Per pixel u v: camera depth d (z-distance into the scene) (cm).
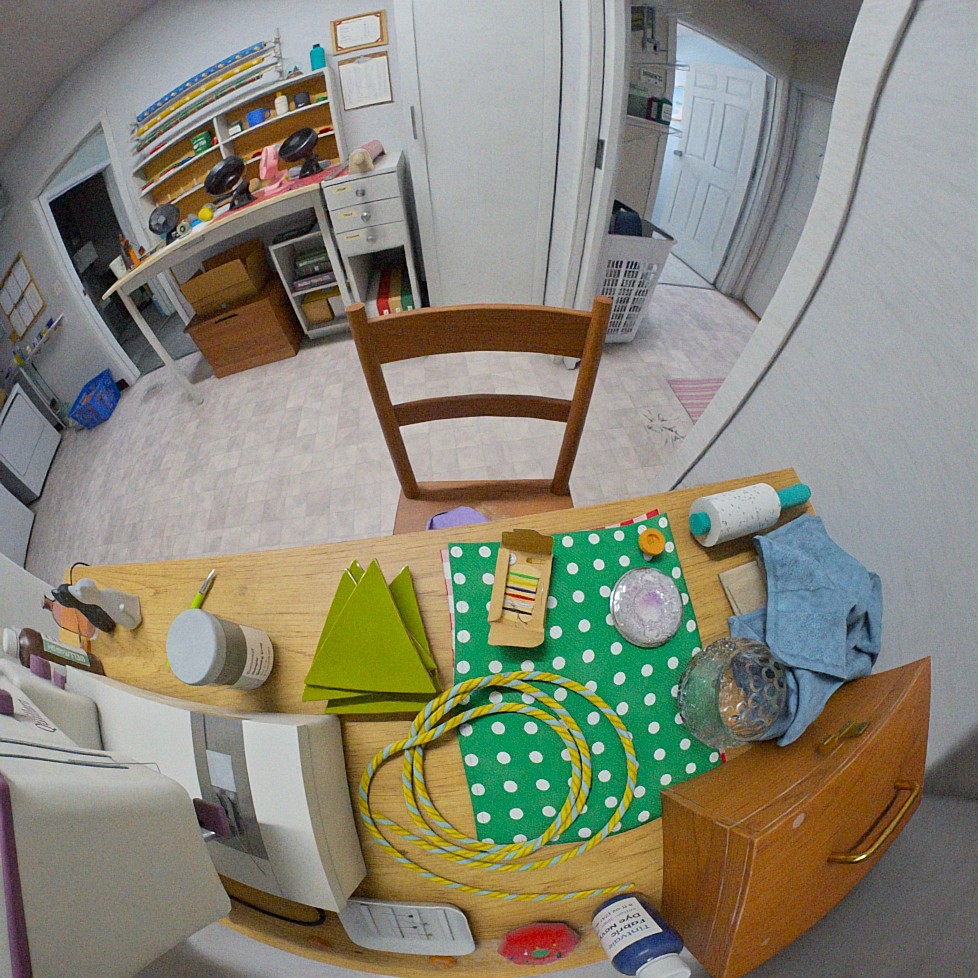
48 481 138.4
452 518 65.3
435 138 80.0
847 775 7.4
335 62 58.8
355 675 23.8
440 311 40.5
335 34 41.1
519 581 31.1
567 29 35.3
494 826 20.2
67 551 108.0
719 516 28.5
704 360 158.2
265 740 17.3
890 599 20.8
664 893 13.2
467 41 44.0
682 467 70.4
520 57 51.2
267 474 128.4
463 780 22.7
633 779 21.0
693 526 31.3
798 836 6.3
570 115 68.8
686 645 27.2
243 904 10.1
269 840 12.9
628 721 24.4
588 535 33.3
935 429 13.0
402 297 132.8
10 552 78.6
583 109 59.3
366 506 119.7
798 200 103.0
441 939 12.1
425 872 17.3
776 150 85.1
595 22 25.0
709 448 61.3
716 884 8.1
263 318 142.4
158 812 5.8
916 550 17.0
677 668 26.2
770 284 165.3
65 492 130.6
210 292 124.2
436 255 122.5
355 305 38.6
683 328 173.1
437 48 45.9
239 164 69.6
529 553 32.6
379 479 125.2
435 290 137.2
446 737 24.7
